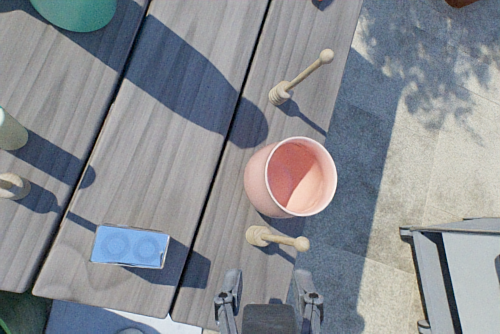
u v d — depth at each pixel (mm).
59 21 315
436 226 1396
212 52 381
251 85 392
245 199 373
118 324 1086
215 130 371
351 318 1376
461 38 1757
